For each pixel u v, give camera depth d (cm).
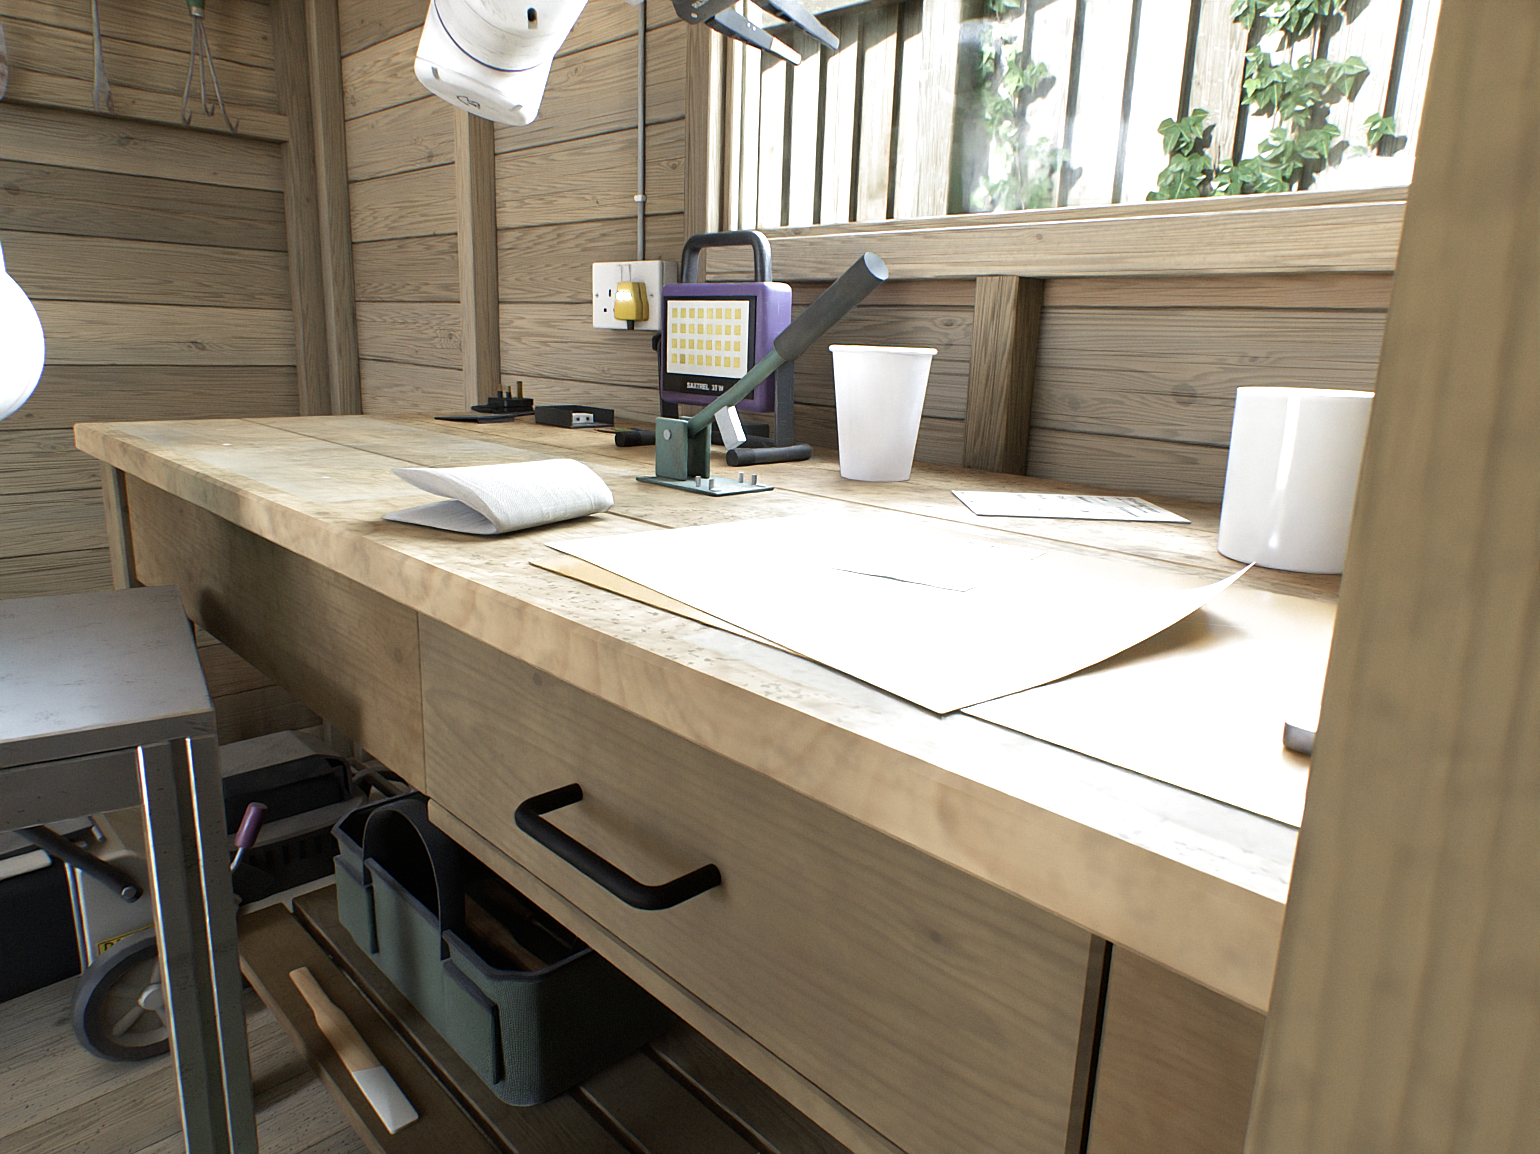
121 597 80.2
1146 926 23.7
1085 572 52.1
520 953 109.6
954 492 77.6
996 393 91.1
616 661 38.2
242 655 81.1
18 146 163.4
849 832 33.7
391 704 60.6
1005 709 32.2
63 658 65.7
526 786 49.5
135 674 63.3
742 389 72.4
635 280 128.4
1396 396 14.3
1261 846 24.1
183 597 91.8
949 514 68.7
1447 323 13.8
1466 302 13.6
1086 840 24.6
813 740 31.0
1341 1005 16.1
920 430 103.3
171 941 59.8
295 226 191.0
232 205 186.8
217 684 200.8
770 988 37.9
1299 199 73.3
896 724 30.9
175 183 179.7
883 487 80.0
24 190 165.0
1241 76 148.1
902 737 29.9
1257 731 31.1
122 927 131.8
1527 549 13.5
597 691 39.4
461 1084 97.3
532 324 152.8
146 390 182.6
